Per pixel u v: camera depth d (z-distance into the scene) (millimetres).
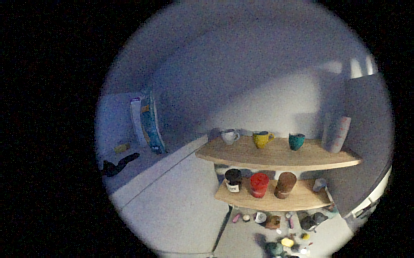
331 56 176
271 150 281
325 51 178
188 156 295
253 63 314
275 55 274
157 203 117
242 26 233
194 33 245
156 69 441
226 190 420
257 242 323
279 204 311
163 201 140
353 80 138
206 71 374
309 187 362
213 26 231
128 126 564
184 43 303
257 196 363
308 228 304
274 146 308
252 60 309
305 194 326
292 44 226
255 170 501
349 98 194
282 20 167
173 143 292
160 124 661
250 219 563
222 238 354
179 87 448
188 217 214
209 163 442
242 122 422
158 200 125
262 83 339
